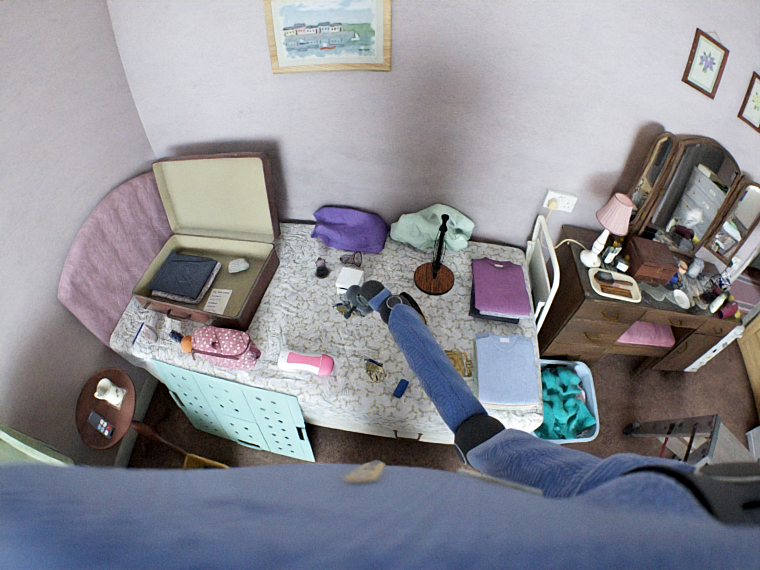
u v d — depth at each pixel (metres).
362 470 0.205
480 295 1.240
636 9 0.553
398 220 1.582
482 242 1.600
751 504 0.072
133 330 1.229
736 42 0.401
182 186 1.312
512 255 1.487
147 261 1.434
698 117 0.754
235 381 1.124
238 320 1.163
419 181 1.382
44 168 0.743
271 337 1.224
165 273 1.347
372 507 0.089
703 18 0.425
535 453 0.386
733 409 1.355
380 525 0.067
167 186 1.321
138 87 1.063
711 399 1.446
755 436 1.085
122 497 0.061
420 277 1.379
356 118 1.181
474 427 0.616
